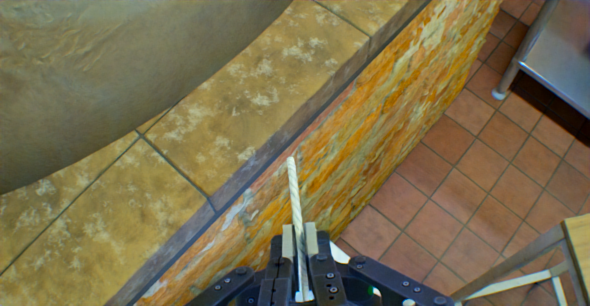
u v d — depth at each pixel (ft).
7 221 1.855
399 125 4.236
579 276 2.362
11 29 1.364
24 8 1.347
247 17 1.990
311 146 2.616
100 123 1.836
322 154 2.928
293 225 0.907
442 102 5.438
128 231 1.815
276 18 2.188
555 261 5.142
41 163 1.841
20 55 1.428
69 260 1.777
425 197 5.567
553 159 5.665
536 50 5.372
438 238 5.357
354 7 2.205
